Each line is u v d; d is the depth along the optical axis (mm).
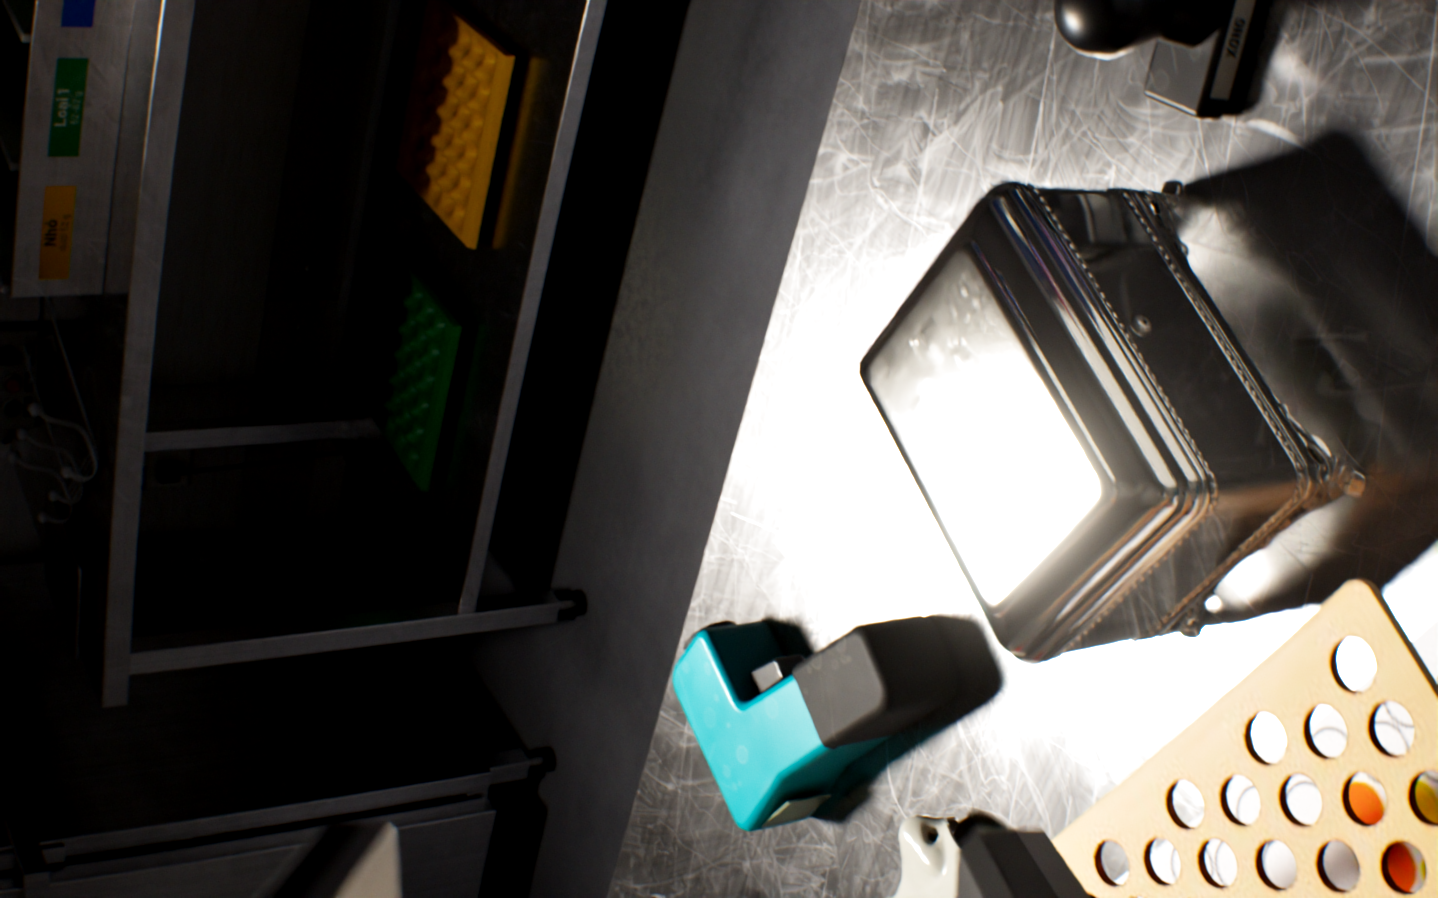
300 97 2812
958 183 693
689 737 894
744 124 2298
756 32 2261
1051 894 153
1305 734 410
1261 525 532
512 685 3000
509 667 3005
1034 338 524
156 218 1977
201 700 2728
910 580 735
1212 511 500
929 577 725
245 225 2892
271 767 2634
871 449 752
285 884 153
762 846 843
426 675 2948
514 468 2934
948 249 556
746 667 798
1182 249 569
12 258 2034
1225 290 581
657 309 2513
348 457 2990
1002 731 692
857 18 739
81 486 2246
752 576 835
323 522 3317
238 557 3108
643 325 2549
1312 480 524
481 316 2504
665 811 920
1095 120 627
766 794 767
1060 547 517
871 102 736
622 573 2648
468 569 2603
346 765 2687
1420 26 505
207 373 3004
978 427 544
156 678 2744
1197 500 492
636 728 2645
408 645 3010
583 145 2666
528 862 3002
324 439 3046
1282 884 497
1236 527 523
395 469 2812
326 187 2930
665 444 2518
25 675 2654
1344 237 537
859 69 741
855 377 758
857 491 762
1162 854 540
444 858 2749
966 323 545
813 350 783
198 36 2663
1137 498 495
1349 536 544
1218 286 584
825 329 774
